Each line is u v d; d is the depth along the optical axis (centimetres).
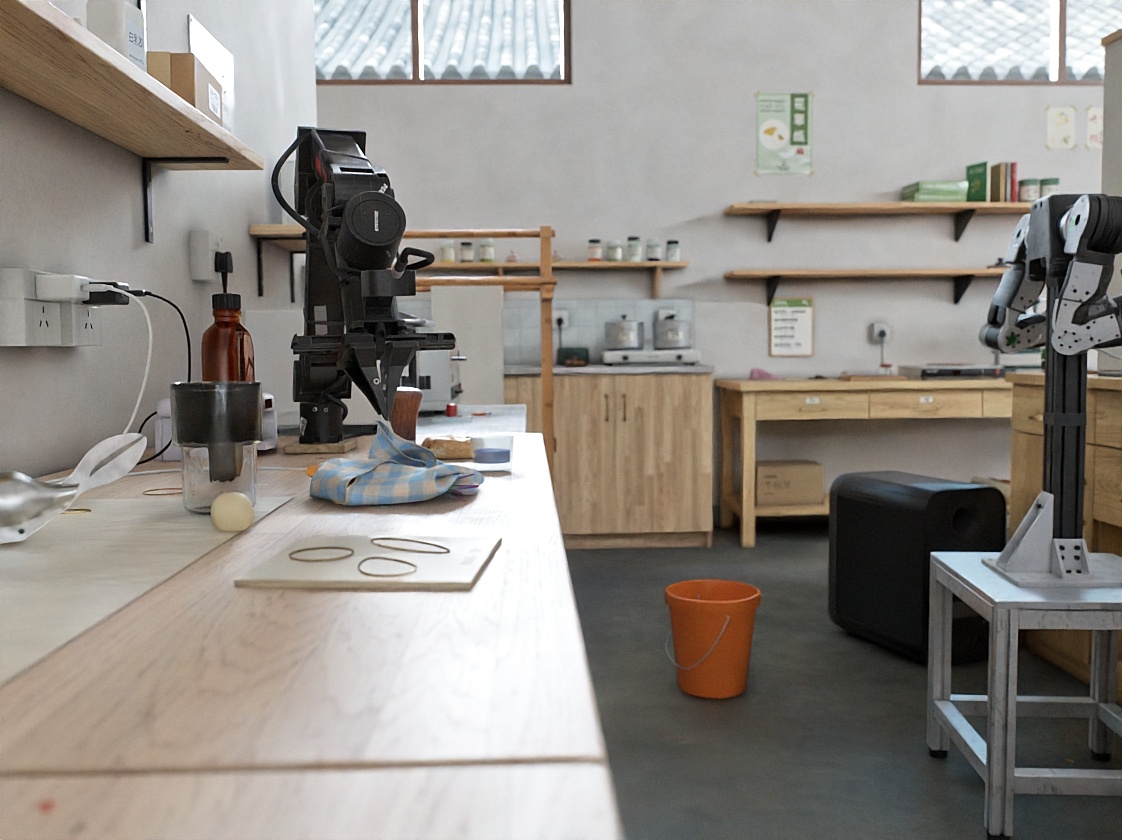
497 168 515.9
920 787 214.2
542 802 32.6
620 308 522.2
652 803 208.3
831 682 282.2
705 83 516.8
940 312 529.2
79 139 133.1
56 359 126.0
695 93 516.9
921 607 288.7
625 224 520.2
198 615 56.1
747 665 273.2
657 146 518.1
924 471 534.7
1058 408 200.6
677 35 514.6
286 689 43.7
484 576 65.2
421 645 50.1
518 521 85.8
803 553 458.7
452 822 31.2
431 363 227.5
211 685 44.3
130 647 50.1
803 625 340.3
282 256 244.8
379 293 96.1
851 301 527.1
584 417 465.8
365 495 93.7
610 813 31.8
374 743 37.6
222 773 35.1
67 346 129.0
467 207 516.7
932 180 524.3
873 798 209.3
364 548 72.2
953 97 521.8
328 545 73.4
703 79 516.6
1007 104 523.1
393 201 101.0
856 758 229.8
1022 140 524.6
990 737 189.5
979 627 296.6
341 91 510.5
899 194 524.2
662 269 522.4
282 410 176.4
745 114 518.6
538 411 464.8
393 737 38.2
